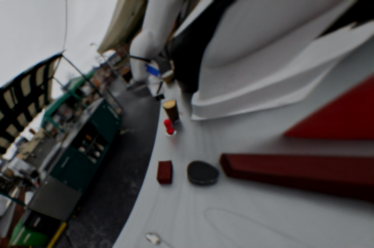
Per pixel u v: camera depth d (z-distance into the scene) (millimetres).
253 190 172
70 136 1730
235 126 235
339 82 220
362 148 172
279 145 191
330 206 153
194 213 188
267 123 215
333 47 212
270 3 143
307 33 193
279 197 163
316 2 142
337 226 147
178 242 181
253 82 224
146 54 245
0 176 1373
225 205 173
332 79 226
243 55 167
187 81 380
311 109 208
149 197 313
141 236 239
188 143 301
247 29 152
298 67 213
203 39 293
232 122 243
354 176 141
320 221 150
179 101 448
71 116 2010
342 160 147
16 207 3005
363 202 152
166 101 396
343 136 176
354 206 151
